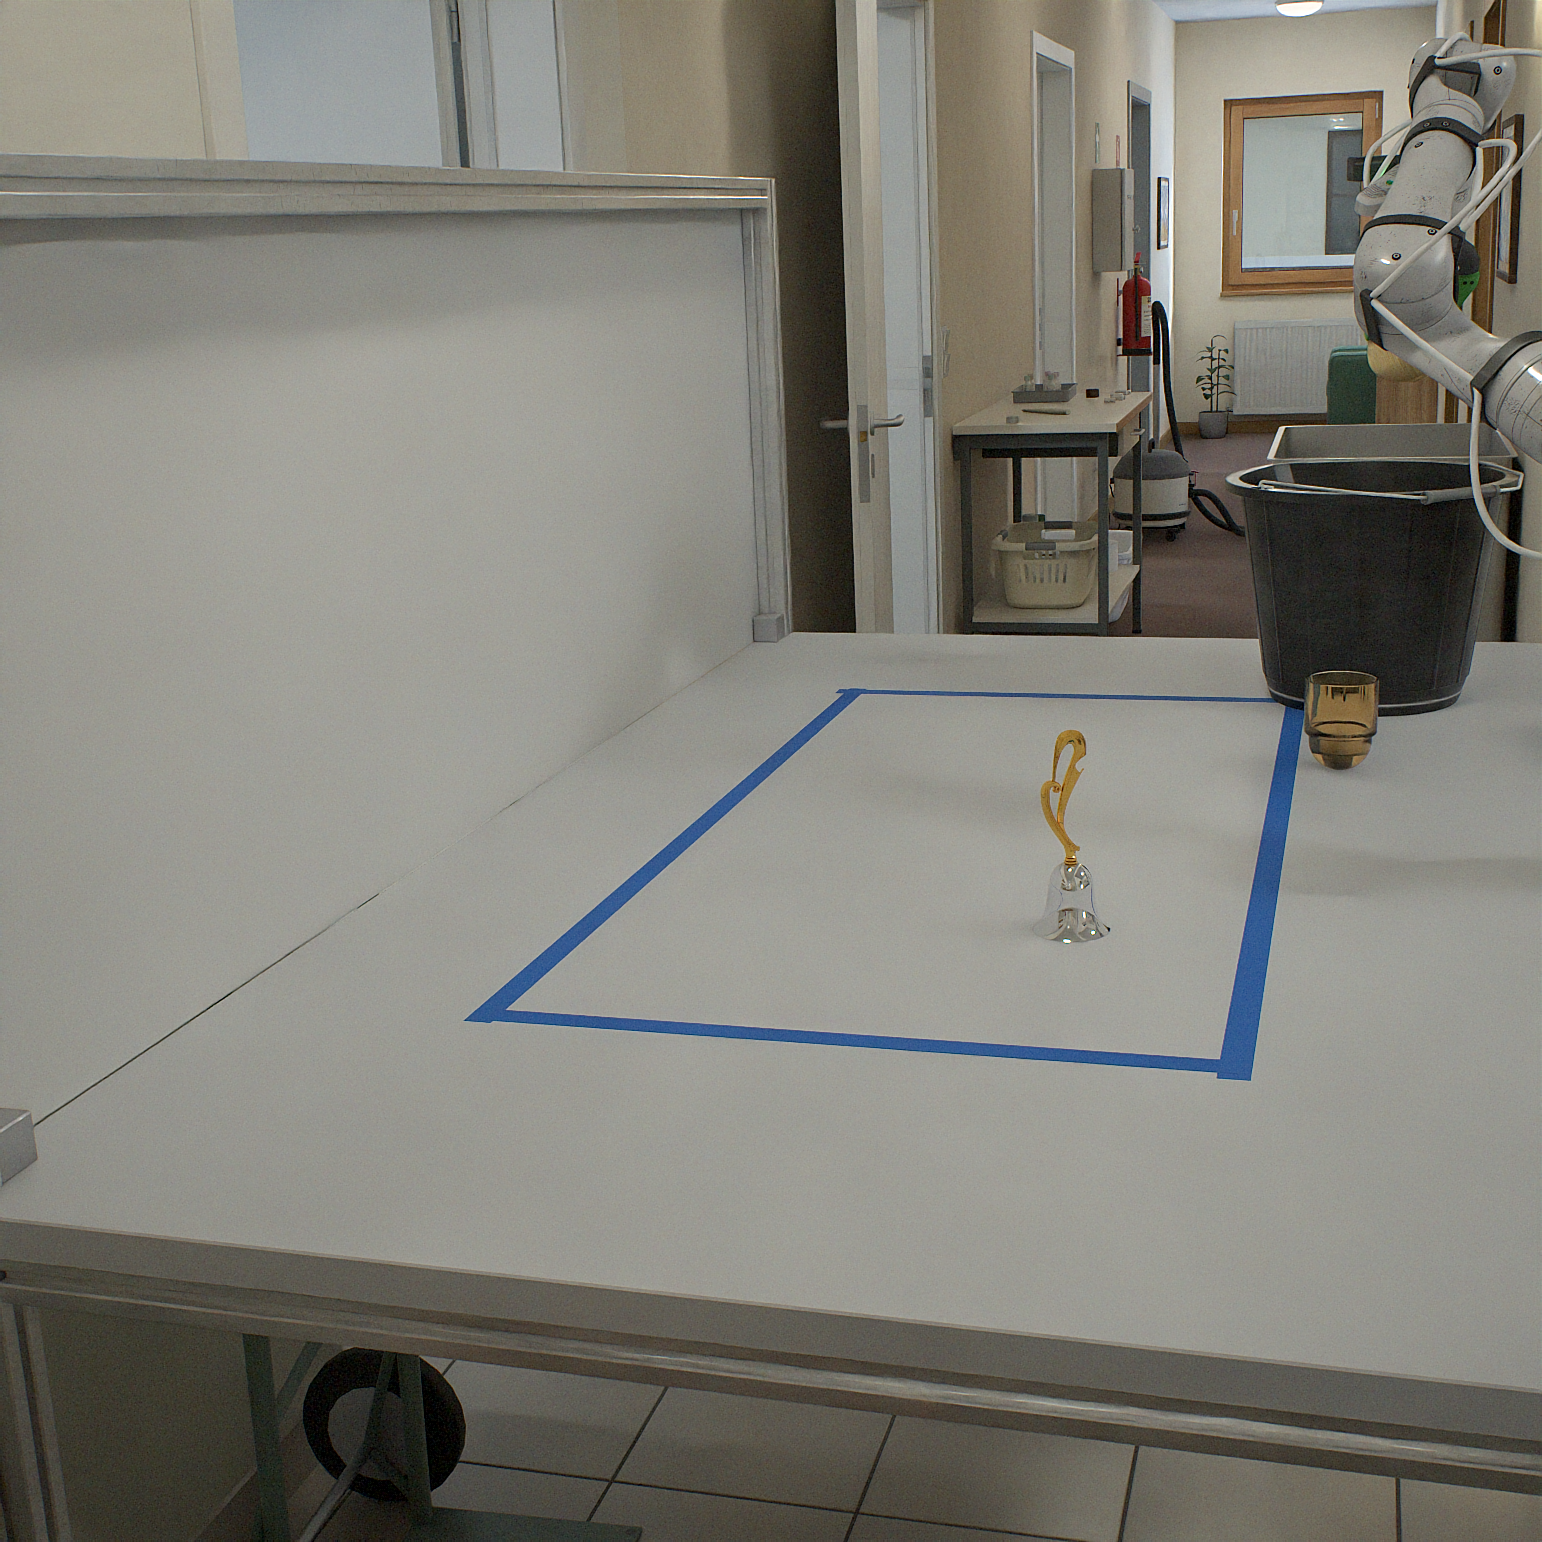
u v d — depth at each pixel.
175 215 1.507
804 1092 1.427
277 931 1.735
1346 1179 1.265
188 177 1.501
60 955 1.451
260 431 1.683
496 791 2.152
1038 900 1.806
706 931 1.764
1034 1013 1.550
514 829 2.096
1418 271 1.924
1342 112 13.308
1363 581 2.335
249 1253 1.243
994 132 6.974
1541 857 1.863
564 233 2.278
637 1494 2.474
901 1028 1.533
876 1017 1.556
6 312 1.372
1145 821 2.027
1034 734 2.387
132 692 1.524
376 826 1.899
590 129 3.356
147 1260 1.267
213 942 1.640
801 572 4.709
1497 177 1.896
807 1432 2.586
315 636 1.780
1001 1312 1.128
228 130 2.266
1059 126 8.720
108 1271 1.278
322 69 3.282
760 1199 1.272
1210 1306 1.125
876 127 4.868
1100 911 1.771
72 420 1.444
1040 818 2.053
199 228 1.589
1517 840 1.915
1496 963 1.610
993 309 7.052
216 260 1.613
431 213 1.965
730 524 2.879
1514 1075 1.403
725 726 2.492
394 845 1.935
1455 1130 1.324
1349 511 2.310
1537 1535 2.324
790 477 4.595
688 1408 2.650
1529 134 5.099
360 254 1.835
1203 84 13.385
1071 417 6.448
